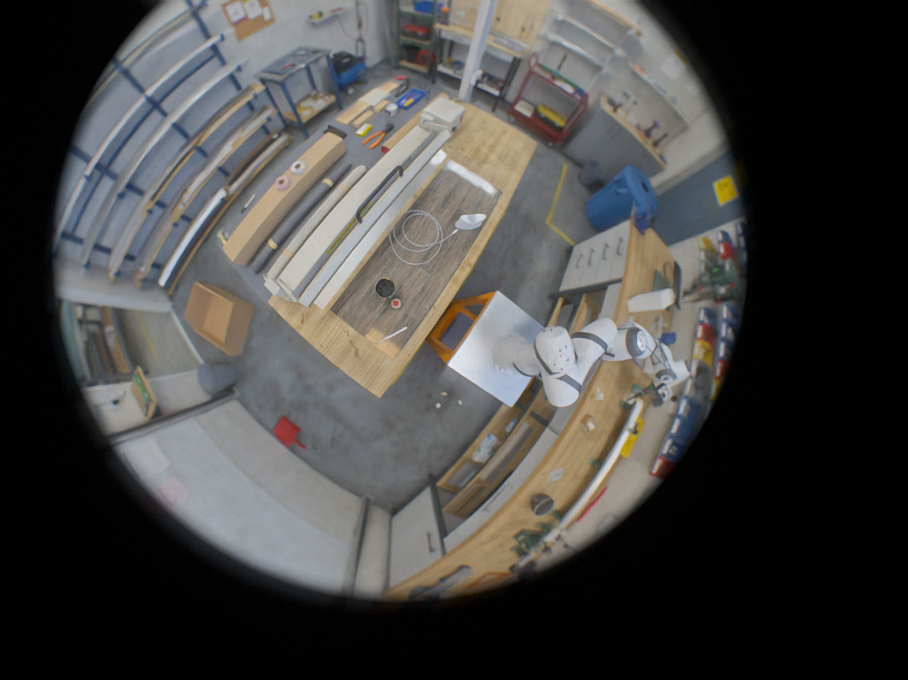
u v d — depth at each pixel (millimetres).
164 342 1492
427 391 1491
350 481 1223
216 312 1627
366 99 1275
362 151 1153
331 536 657
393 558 568
